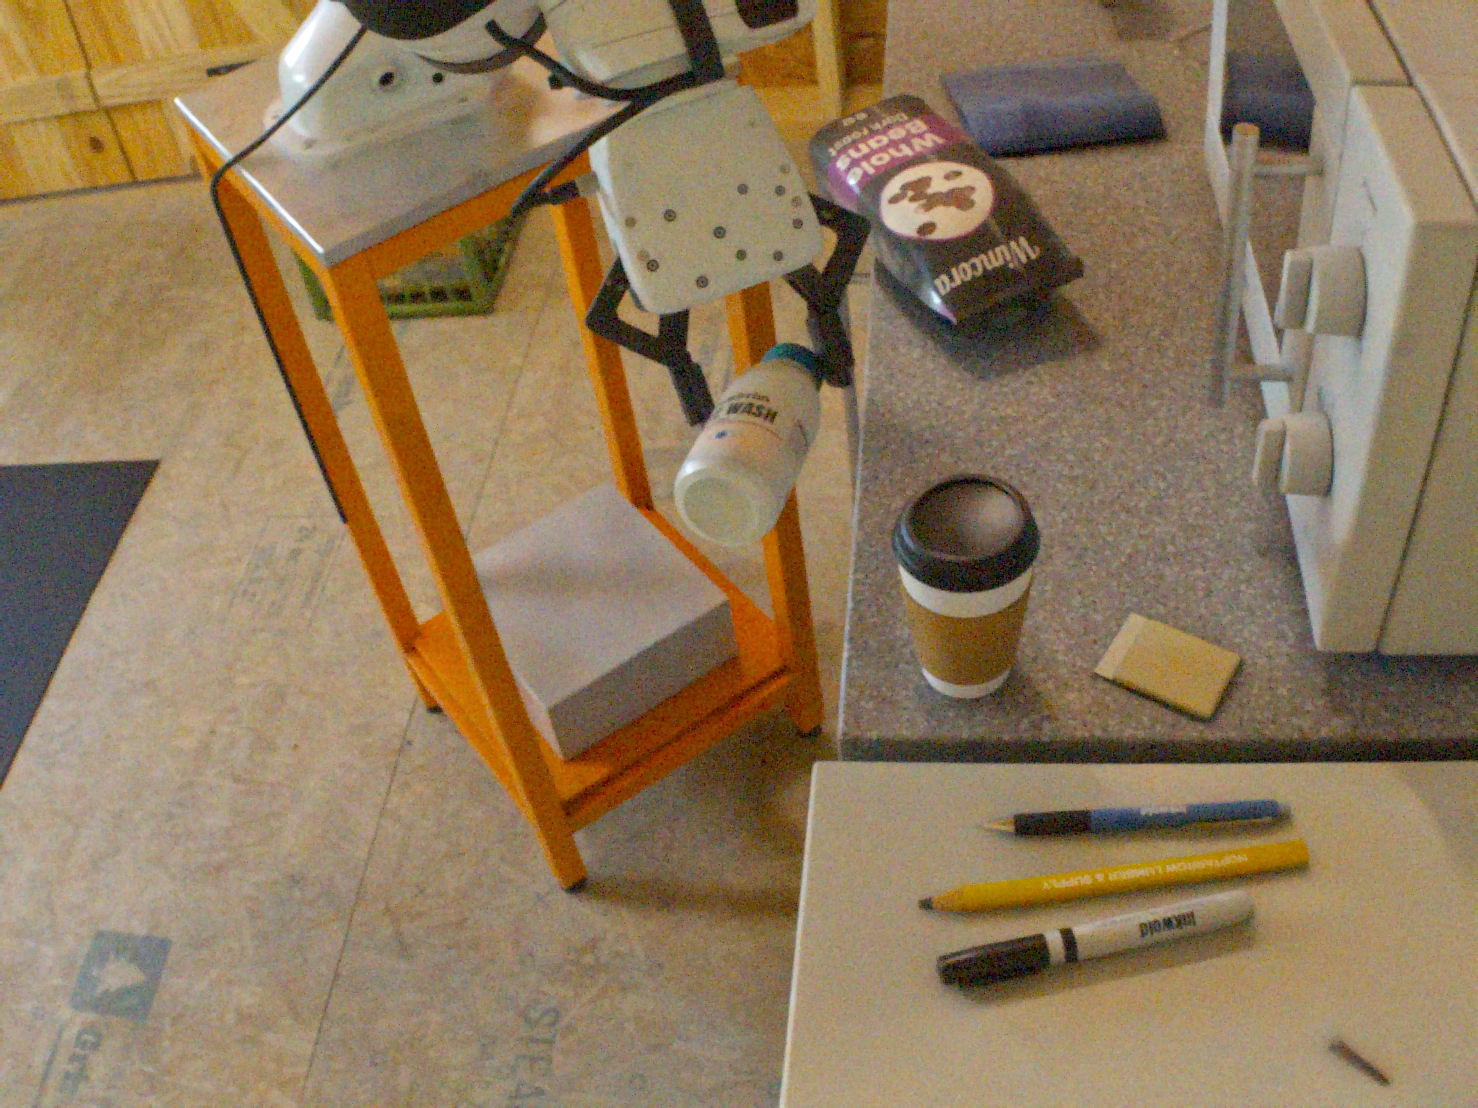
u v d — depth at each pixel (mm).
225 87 1291
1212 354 739
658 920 1686
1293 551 759
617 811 1799
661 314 763
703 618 1671
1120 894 636
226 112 1252
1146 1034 588
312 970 1687
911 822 677
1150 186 1008
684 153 722
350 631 2063
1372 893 616
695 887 1711
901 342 917
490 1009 1629
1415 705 681
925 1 1247
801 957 636
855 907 650
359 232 1070
